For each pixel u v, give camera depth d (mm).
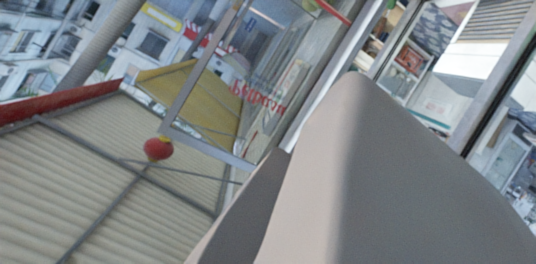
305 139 60
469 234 53
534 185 5942
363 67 2832
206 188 3038
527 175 4868
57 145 2064
